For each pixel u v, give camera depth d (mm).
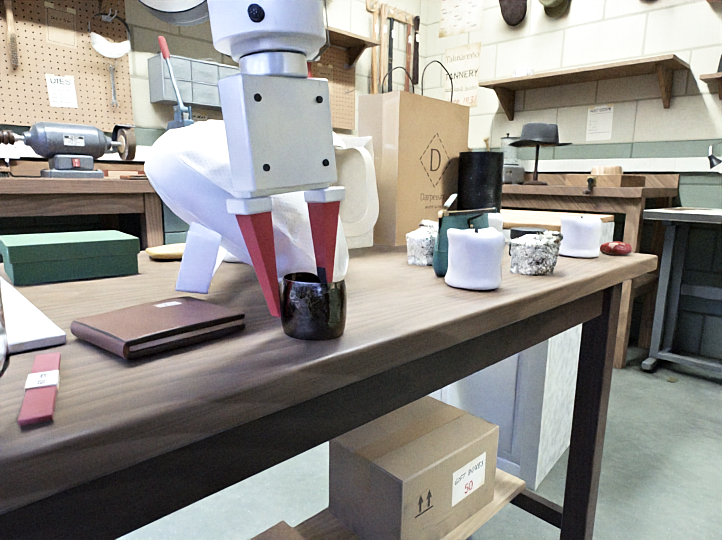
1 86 1921
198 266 467
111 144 1843
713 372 2362
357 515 959
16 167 1993
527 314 593
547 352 1352
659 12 2546
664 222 2224
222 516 1307
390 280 666
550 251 713
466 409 1540
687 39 2474
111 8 2144
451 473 949
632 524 1298
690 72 2481
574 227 881
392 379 525
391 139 994
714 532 1273
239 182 389
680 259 2474
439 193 1109
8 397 299
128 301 532
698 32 2438
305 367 359
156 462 352
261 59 369
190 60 2283
